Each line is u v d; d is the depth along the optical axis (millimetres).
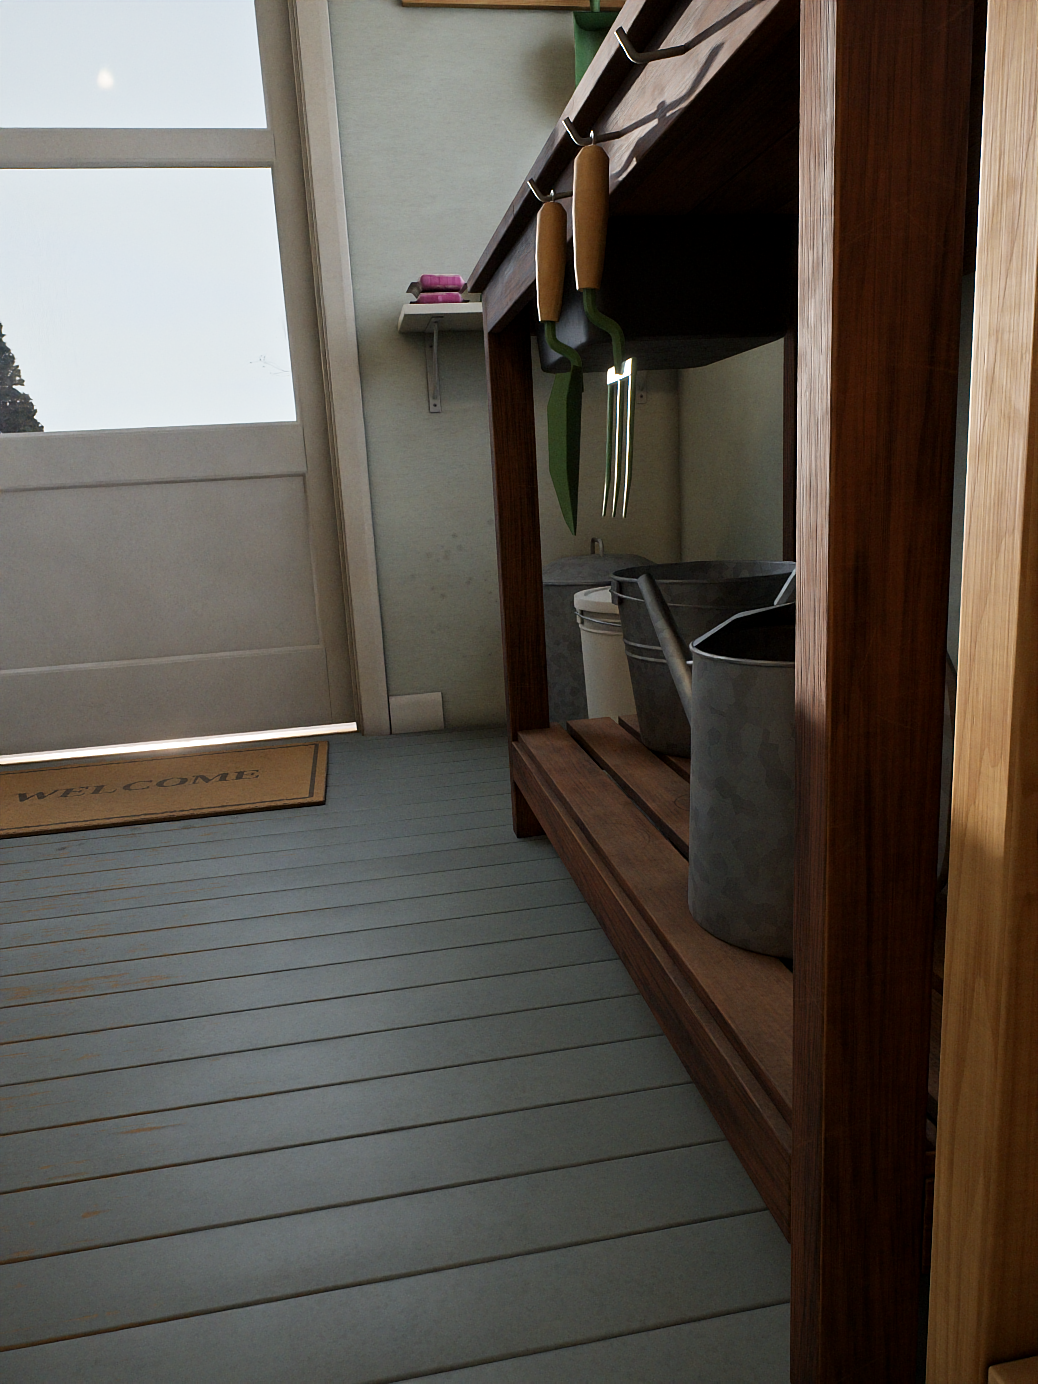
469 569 2226
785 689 719
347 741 2221
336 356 2072
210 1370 631
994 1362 402
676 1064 931
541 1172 795
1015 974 363
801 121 442
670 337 1098
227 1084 940
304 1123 874
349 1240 734
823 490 453
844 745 474
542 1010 1040
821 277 437
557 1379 611
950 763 639
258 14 2008
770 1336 632
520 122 2049
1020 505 329
